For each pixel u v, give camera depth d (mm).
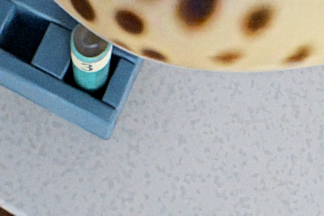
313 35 64
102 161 229
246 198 241
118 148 232
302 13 61
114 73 209
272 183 245
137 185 231
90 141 229
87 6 63
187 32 61
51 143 225
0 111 222
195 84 243
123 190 230
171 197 234
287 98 252
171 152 237
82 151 228
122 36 65
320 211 248
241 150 244
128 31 63
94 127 217
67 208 224
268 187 244
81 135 229
